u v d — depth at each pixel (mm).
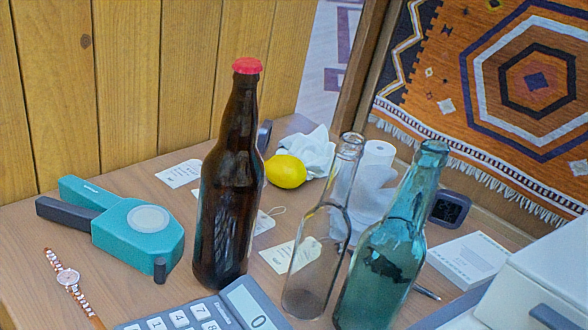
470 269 727
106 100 835
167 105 904
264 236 794
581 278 405
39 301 695
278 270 741
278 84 1012
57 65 758
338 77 3311
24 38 711
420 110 2116
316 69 3393
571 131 1701
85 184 818
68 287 701
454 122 2015
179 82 888
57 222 813
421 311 690
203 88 923
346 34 3829
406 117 2179
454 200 782
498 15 1762
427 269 747
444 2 1896
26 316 676
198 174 909
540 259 420
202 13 832
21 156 815
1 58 711
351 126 2471
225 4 845
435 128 2089
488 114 1899
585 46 1592
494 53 1812
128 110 868
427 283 727
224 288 685
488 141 1933
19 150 808
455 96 1977
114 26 768
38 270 736
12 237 786
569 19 1602
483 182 2015
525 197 1896
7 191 840
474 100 1923
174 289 713
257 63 531
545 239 437
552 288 400
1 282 719
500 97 1844
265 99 1018
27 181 848
